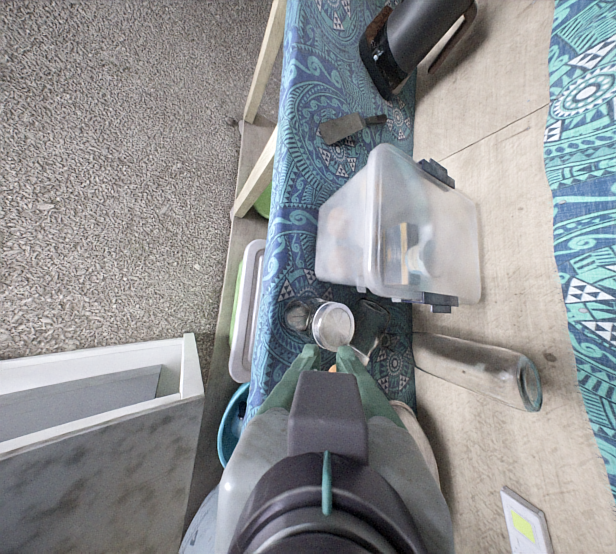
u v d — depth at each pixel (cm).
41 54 89.8
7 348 77.8
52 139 87.5
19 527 32.3
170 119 108.2
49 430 36.4
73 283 85.4
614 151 37.7
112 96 98.0
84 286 86.7
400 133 70.1
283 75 52.7
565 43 44.9
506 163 51.7
